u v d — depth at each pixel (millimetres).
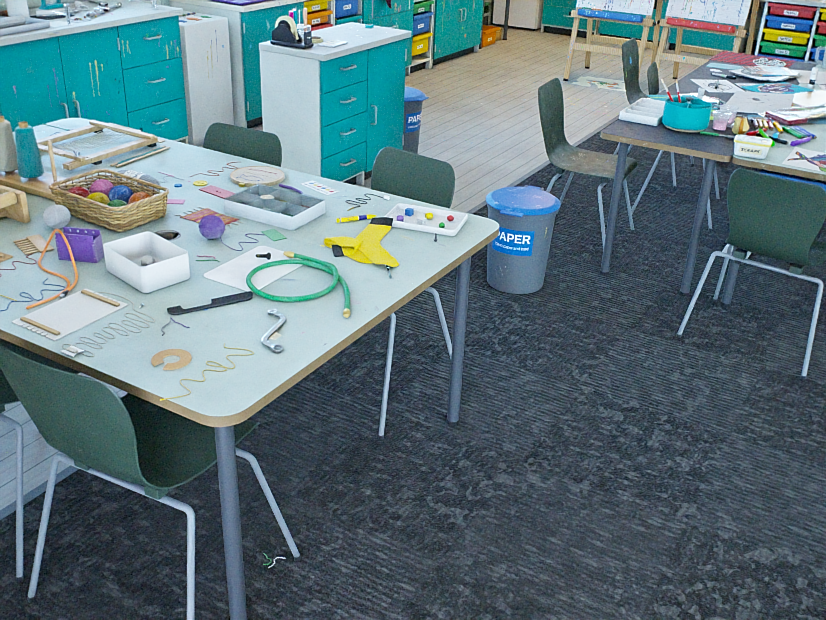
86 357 1792
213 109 5269
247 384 1727
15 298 2006
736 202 3051
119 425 1659
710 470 2651
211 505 2424
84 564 2210
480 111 6197
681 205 4672
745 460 2702
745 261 3206
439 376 3063
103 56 4448
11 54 4004
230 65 5295
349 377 3034
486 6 8943
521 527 2394
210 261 2223
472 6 7646
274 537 2322
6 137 2611
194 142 5204
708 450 2740
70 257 2189
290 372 1772
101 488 2469
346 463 2612
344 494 2487
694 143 3458
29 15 4339
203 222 2313
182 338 1876
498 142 5554
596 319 3485
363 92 4485
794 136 3603
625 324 3458
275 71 4267
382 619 2090
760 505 2515
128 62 4597
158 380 1727
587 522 2422
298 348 1858
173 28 4802
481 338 3313
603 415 2889
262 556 2259
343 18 6117
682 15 6694
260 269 2172
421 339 3289
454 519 2412
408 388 2987
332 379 3019
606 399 2975
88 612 2074
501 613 2121
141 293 2053
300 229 2430
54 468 1992
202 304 2016
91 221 2400
